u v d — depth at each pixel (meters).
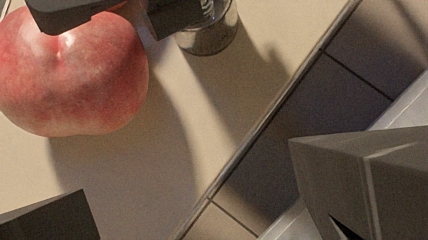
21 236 0.065
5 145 0.351
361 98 1.068
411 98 0.923
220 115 0.339
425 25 1.069
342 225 0.065
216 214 1.074
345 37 1.083
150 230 0.336
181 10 0.177
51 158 0.347
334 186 0.059
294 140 0.078
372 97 1.066
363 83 1.070
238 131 0.337
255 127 0.337
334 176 0.058
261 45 0.341
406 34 1.071
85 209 0.084
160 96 0.344
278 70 0.338
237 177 1.077
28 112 0.278
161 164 0.340
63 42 0.274
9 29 0.279
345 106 1.069
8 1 0.360
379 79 1.068
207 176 0.336
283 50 0.339
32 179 0.347
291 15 0.341
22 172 0.348
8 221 0.063
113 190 0.341
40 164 0.348
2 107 0.288
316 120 1.072
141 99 0.307
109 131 0.307
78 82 0.271
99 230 0.340
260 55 0.340
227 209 1.073
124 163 0.342
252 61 0.340
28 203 0.346
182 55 0.345
